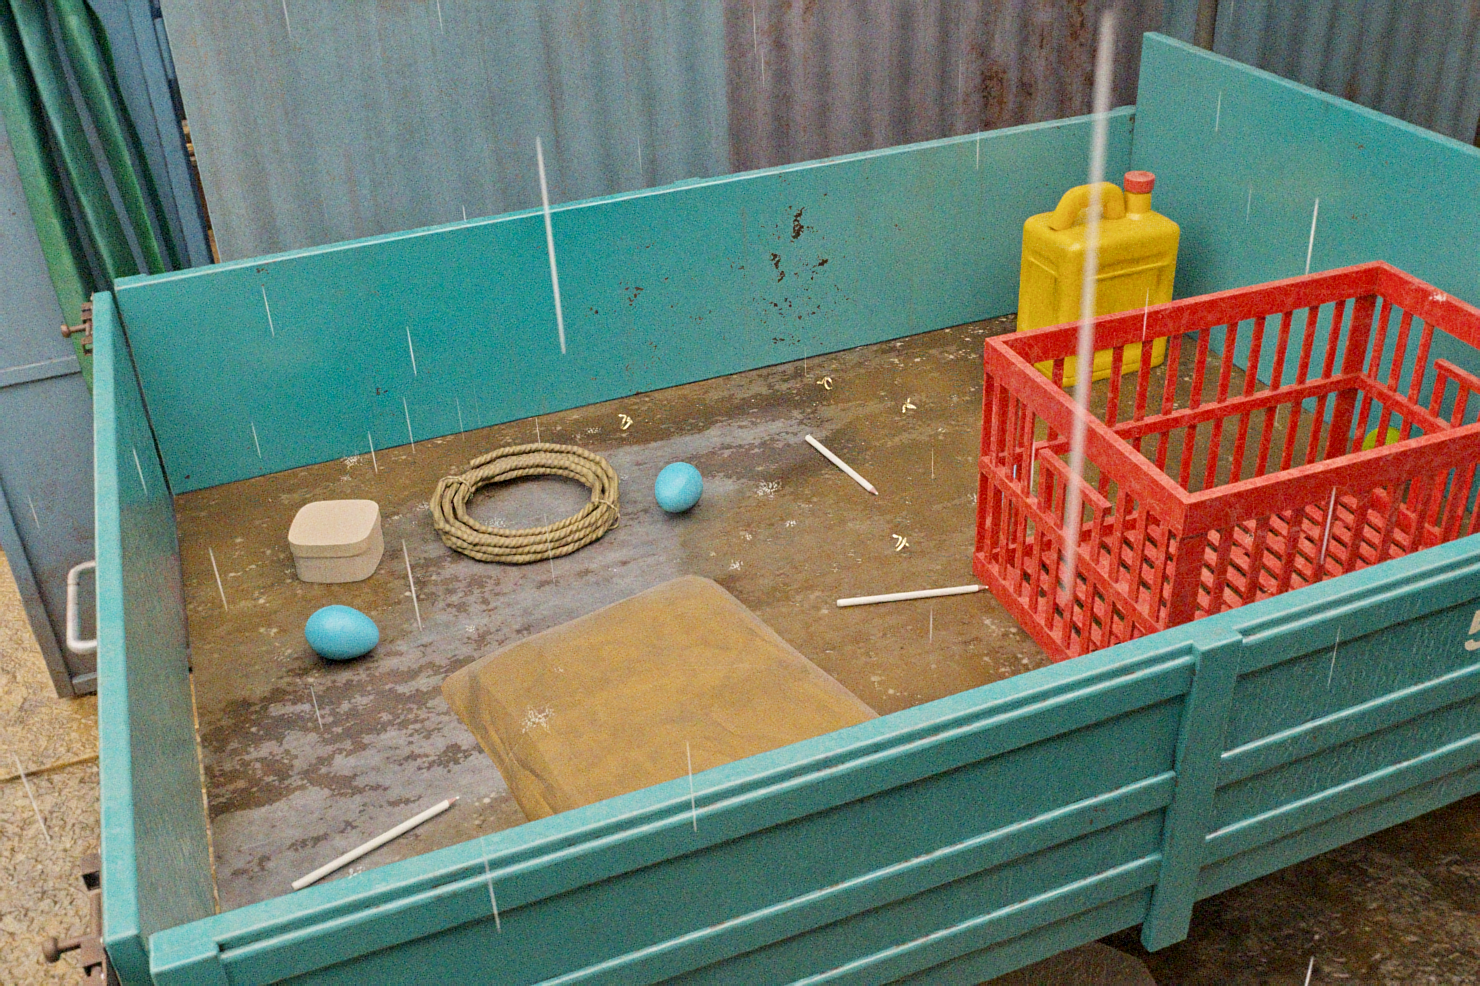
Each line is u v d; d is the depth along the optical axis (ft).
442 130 7.029
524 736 4.575
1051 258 6.480
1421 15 8.991
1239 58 8.642
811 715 4.568
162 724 3.993
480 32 6.869
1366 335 5.532
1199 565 4.133
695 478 5.820
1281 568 4.276
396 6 6.692
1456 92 9.397
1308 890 6.667
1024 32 7.998
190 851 3.916
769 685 4.666
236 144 6.692
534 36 6.973
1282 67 8.767
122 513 4.262
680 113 7.450
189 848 3.910
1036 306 6.714
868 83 7.797
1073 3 8.032
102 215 6.824
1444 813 7.024
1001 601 5.258
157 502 5.525
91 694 8.218
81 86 6.606
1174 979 6.253
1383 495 5.613
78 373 7.323
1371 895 6.594
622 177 7.528
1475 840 6.862
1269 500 4.091
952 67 7.947
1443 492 5.320
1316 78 8.899
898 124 7.962
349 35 6.677
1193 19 8.352
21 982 6.481
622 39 7.153
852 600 5.276
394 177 7.055
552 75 7.122
